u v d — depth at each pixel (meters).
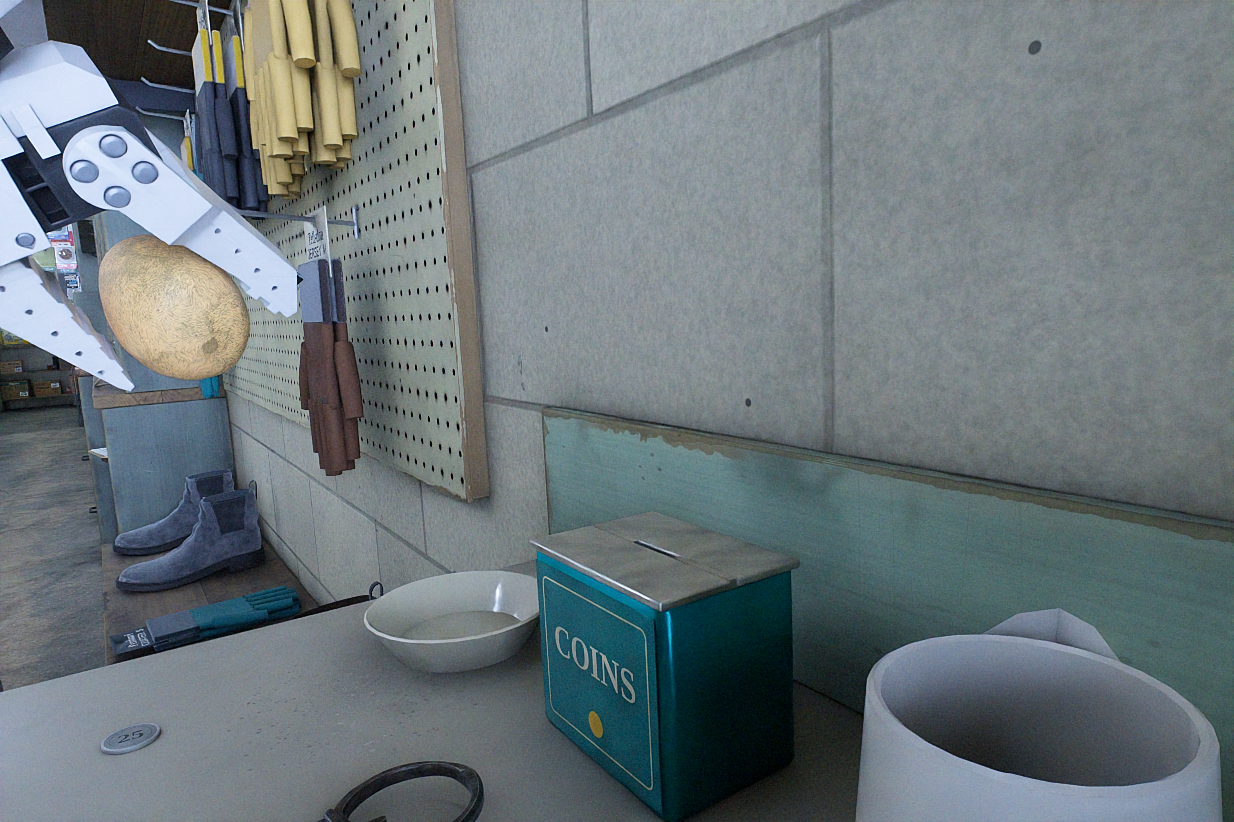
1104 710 0.190
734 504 0.421
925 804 0.156
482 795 0.298
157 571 1.591
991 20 0.291
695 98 0.432
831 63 0.353
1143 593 0.256
